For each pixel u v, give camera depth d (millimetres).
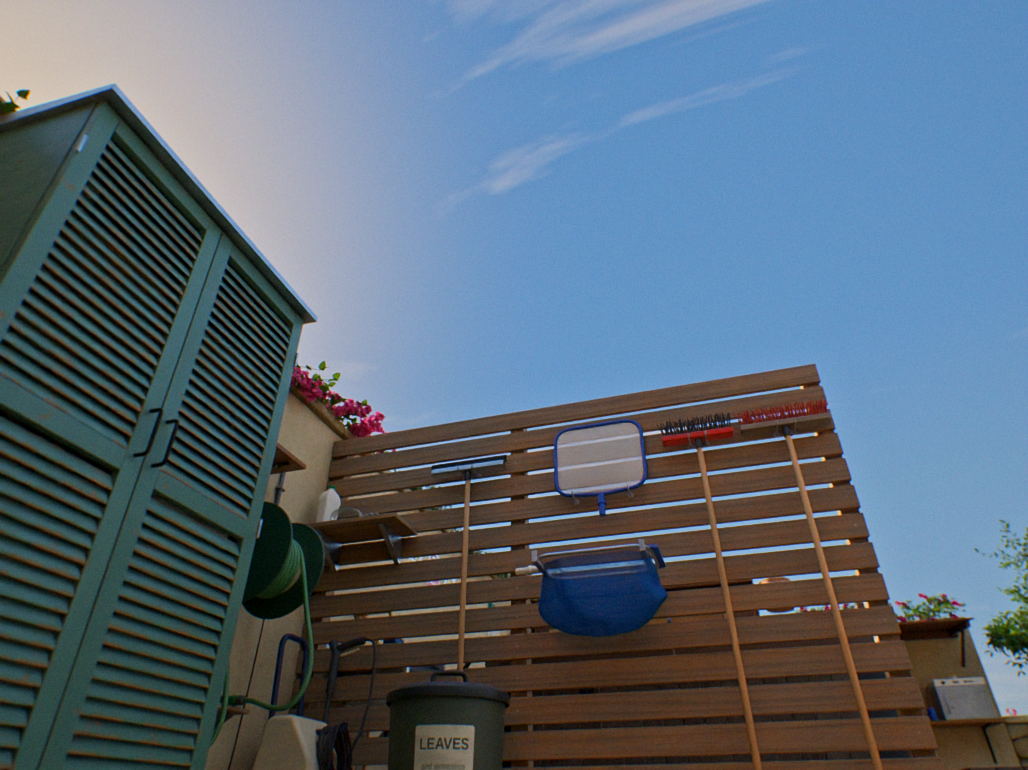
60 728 1361
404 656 2788
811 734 2224
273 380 2381
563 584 2436
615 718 2426
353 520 2942
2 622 1299
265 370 2247
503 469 3102
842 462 2678
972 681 6433
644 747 2349
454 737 2075
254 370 2188
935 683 6512
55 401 1478
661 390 3107
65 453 1496
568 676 2552
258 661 2686
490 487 3101
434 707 2116
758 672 2368
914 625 6687
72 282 1570
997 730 6421
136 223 1796
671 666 2463
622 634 2575
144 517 1662
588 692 3267
